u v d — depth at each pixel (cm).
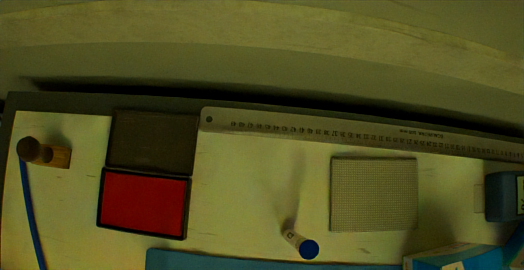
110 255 36.6
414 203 36.4
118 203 36.3
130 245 36.9
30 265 36.1
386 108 46.7
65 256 36.5
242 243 37.0
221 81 43.3
